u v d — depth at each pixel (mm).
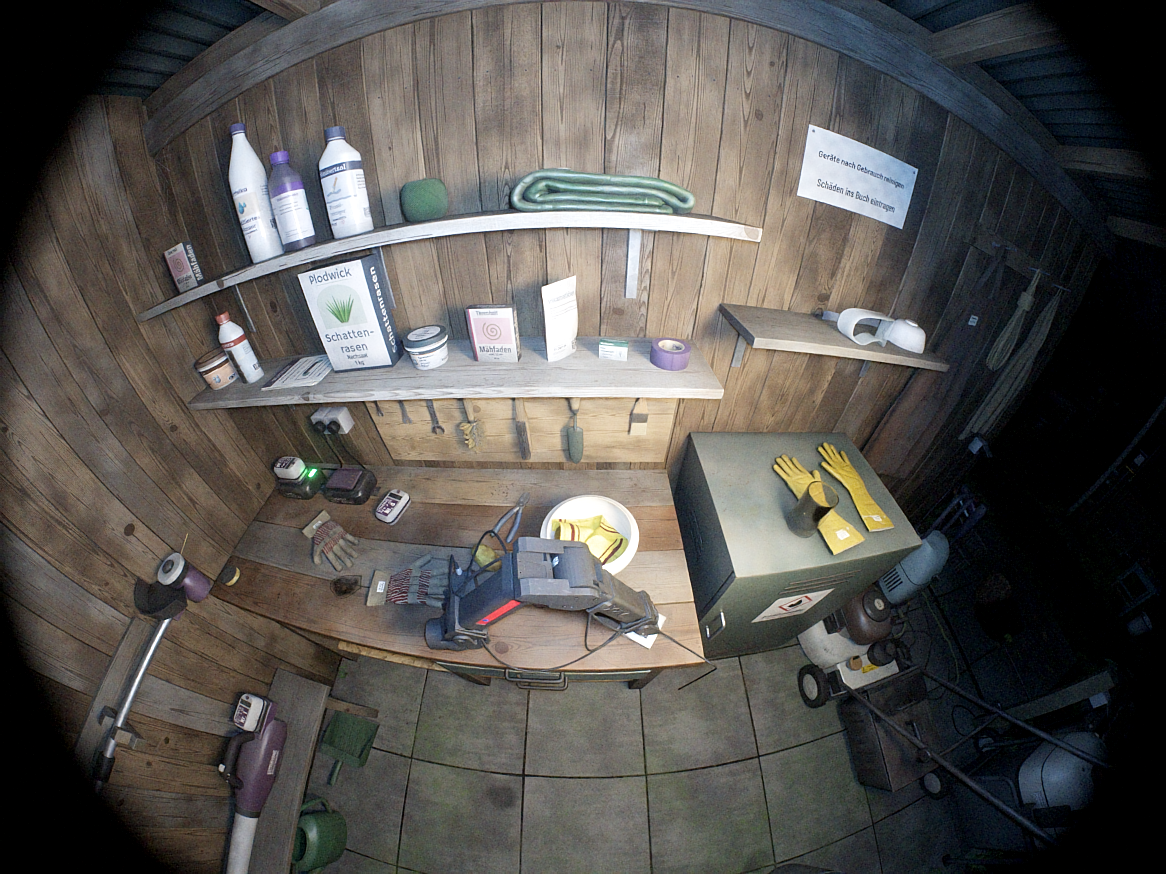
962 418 972
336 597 673
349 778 752
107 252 249
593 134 487
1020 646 940
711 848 661
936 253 576
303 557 743
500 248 632
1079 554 1192
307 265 595
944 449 1097
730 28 332
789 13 284
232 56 212
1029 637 954
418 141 464
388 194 526
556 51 375
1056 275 507
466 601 465
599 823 766
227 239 497
